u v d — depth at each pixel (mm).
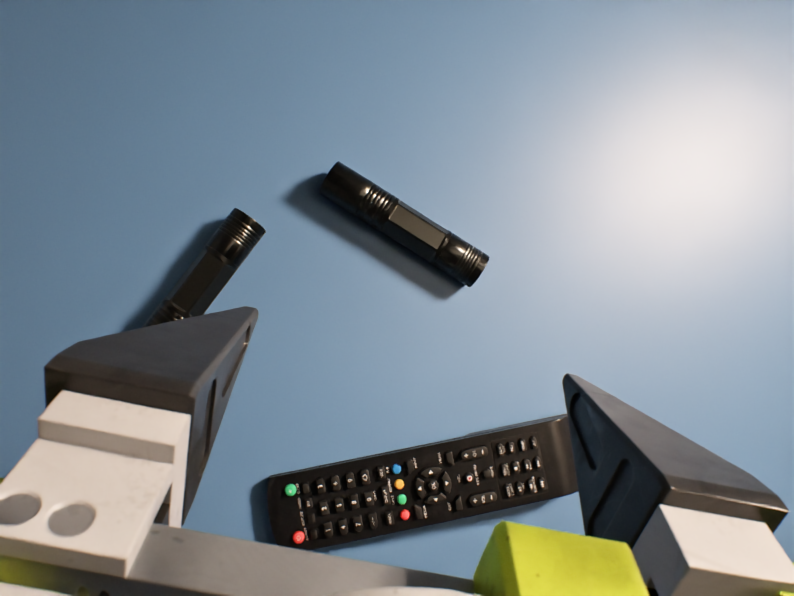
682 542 103
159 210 389
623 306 427
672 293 433
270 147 404
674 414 423
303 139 408
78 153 386
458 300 410
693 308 434
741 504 111
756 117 461
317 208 404
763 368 437
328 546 368
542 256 423
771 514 112
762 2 475
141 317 380
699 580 100
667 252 437
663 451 125
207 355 120
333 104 414
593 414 146
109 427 97
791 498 428
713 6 468
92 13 398
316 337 394
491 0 440
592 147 438
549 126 435
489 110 430
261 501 377
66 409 98
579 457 148
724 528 109
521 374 410
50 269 375
